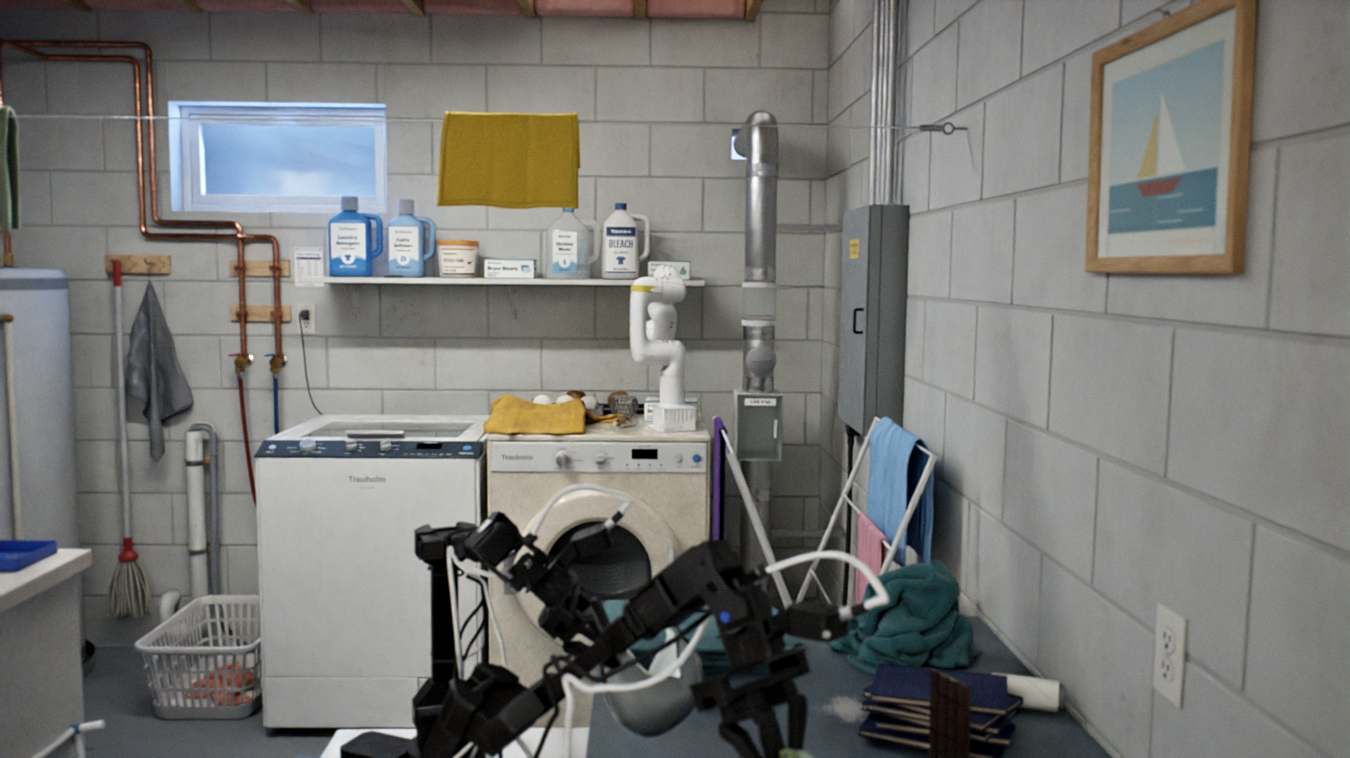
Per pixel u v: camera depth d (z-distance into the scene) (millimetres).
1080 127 1636
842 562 3605
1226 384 1217
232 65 3905
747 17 3876
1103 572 1542
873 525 2346
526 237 3996
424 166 3959
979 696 1508
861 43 3344
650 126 3969
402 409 4050
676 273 3380
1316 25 1055
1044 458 1776
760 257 3417
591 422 3525
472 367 4040
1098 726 1554
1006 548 1961
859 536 2454
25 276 3521
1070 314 1680
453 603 1490
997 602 2008
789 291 4041
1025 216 1874
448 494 3258
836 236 3768
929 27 2529
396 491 3253
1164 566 1360
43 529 3622
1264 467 1140
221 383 4026
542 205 2195
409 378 4039
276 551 3263
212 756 3196
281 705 3313
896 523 2315
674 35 3934
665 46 3937
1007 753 1502
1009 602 1942
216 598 3918
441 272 3824
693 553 1005
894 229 2711
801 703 989
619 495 1333
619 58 3937
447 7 3827
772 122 3400
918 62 2631
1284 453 1104
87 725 2113
